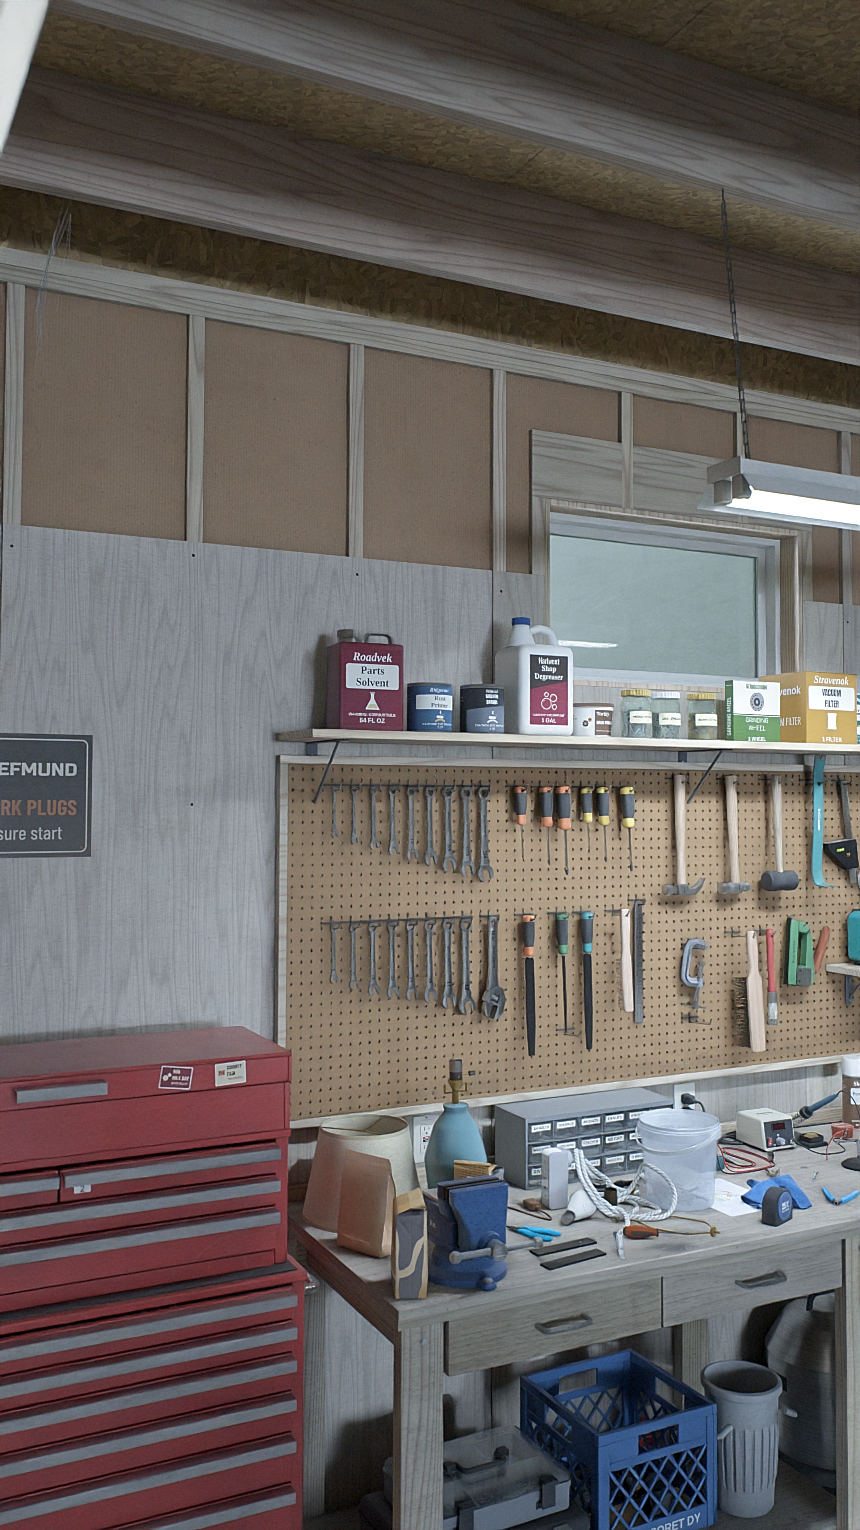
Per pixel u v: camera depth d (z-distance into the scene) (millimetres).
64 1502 2219
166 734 2883
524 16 2274
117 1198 2349
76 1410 2234
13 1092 2282
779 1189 2824
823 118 2595
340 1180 2772
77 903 2780
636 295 3119
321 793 3023
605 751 3425
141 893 2844
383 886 3088
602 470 3454
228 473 2990
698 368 3692
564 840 3274
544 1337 2526
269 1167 2487
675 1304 2673
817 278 3393
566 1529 2674
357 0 2124
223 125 2650
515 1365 3234
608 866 3388
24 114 2466
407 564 3175
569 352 3490
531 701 3090
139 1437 2281
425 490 3225
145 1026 2838
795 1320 3423
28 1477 2222
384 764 3094
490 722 3034
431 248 2864
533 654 3098
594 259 3066
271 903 2982
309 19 2083
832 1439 3298
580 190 2983
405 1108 3087
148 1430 2296
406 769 3127
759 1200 2934
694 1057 3494
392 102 2180
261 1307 2393
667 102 2414
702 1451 2876
